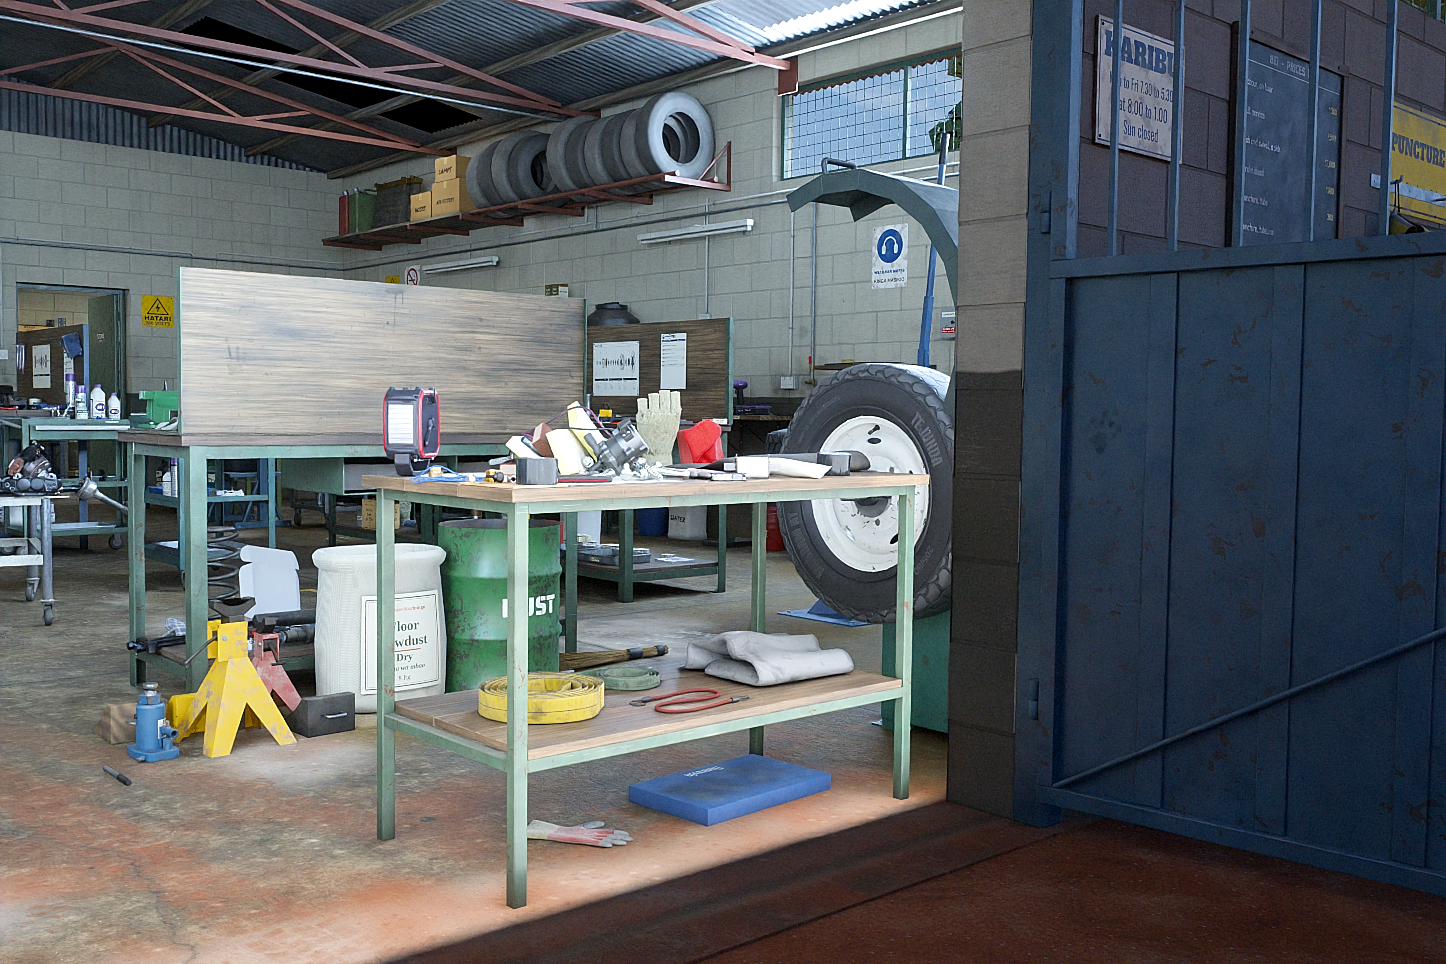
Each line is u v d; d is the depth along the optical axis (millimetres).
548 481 2512
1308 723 2639
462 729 2717
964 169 3174
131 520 4454
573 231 11146
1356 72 4135
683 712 2863
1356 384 2558
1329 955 2375
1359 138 4172
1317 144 3952
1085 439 2950
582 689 2837
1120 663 2910
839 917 2526
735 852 2873
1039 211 3019
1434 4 4725
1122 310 2880
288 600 5243
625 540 6537
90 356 13636
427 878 2691
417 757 3620
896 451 3700
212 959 2286
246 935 2391
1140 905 2607
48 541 5696
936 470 3539
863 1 8202
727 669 3205
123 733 3731
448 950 2336
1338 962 2345
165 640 4402
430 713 2832
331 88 11315
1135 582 2880
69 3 10065
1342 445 2579
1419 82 4456
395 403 2828
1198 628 2787
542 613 4390
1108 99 3218
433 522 8214
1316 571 2620
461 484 2592
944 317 8144
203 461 4073
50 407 8584
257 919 2466
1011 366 3089
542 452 2934
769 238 9400
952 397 3418
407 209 12550
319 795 3256
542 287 11508
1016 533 3091
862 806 3219
